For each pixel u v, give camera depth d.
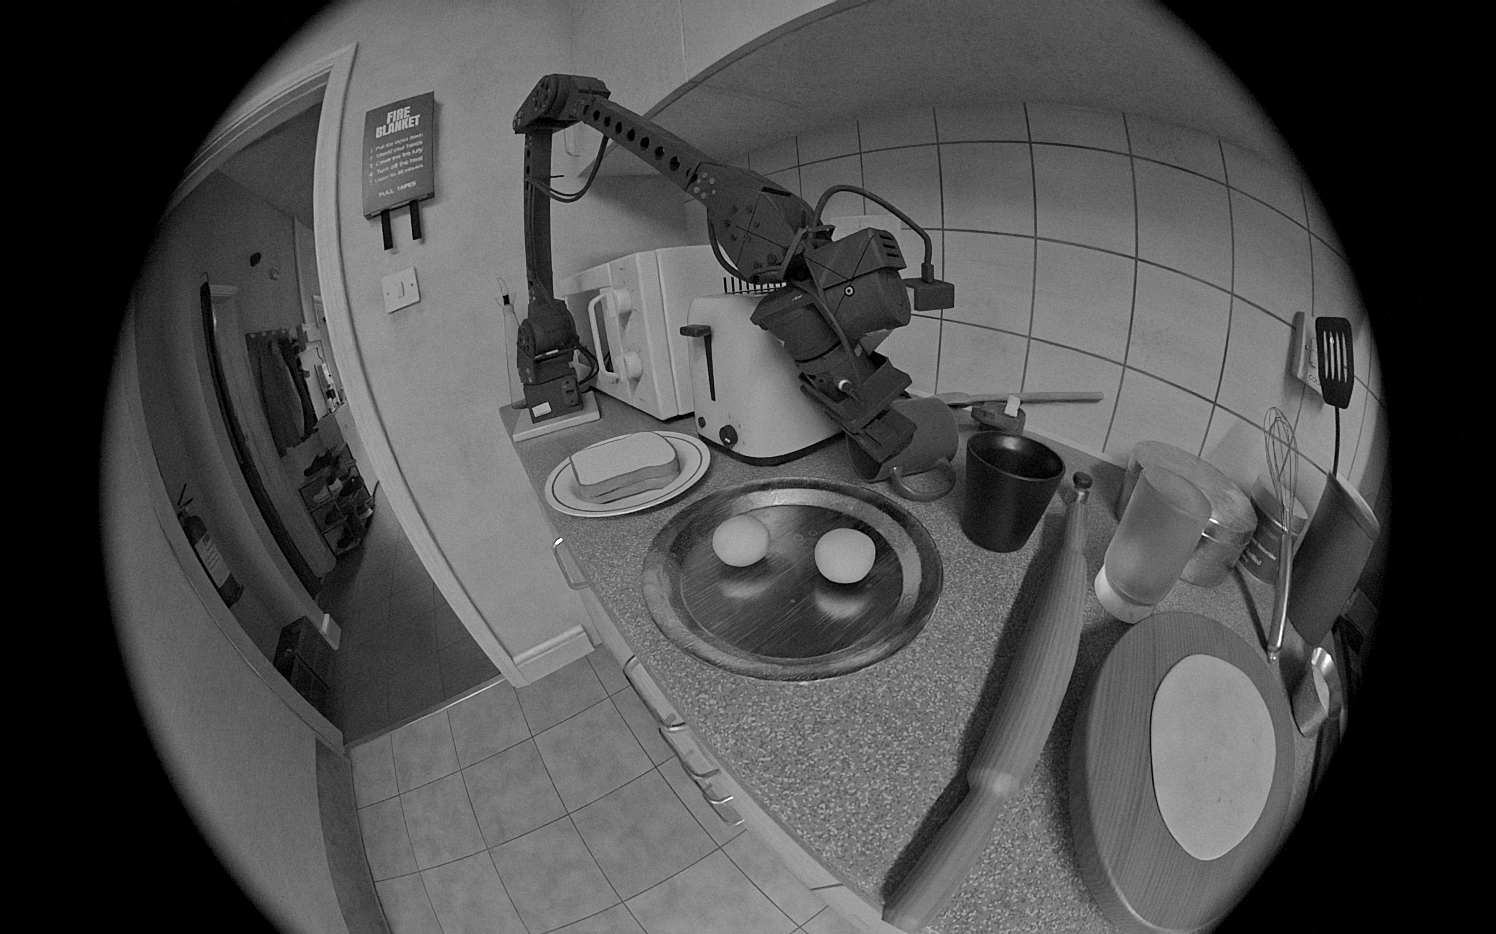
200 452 0.452
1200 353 0.240
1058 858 0.091
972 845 0.103
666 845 0.714
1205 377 0.245
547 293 0.508
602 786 0.855
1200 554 0.192
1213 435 0.256
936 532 0.329
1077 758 0.117
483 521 0.908
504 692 1.109
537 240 0.468
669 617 0.255
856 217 0.568
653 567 0.298
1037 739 0.133
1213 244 0.156
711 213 0.286
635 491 0.404
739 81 0.330
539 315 0.538
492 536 0.939
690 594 0.291
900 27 0.172
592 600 0.709
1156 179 0.179
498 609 1.015
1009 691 0.166
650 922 0.517
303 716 0.596
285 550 0.985
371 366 0.589
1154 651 0.140
